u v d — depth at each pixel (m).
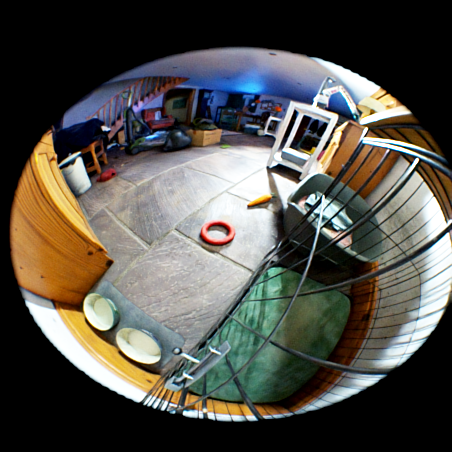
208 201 0.760
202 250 0.564
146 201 0.687
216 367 0.220
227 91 2.527
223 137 2.012
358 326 0.291
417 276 0.167
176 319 0.370
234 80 1.221
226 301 0.449
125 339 0.233
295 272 0.491
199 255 0.548
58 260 0.160
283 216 0.784
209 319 0.394
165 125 2.121
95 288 0.338
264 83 1.258
